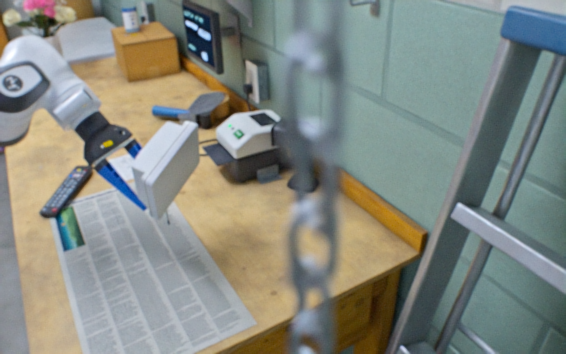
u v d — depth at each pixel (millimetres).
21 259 929
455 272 886
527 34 497
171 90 1746
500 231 565
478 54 698
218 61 1320
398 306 1094
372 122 981
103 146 825
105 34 2567
